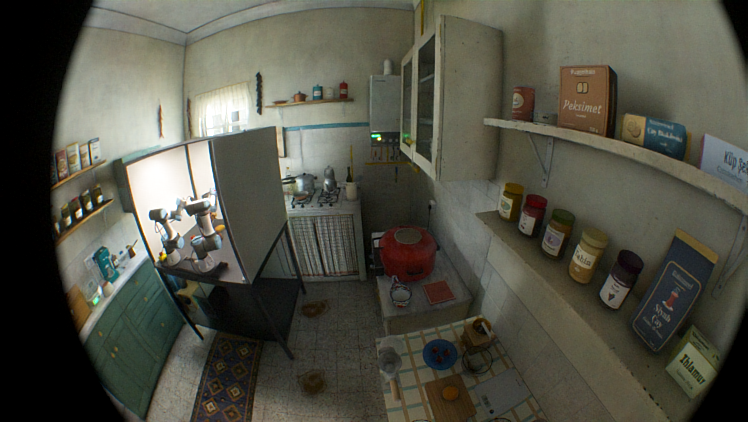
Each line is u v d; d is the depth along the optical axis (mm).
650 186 238
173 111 1326
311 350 1310
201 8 900
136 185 556
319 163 2269
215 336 1057
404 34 2037
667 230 184
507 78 747
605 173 375
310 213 1798
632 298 240
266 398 777
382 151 2405
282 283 1721
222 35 1434
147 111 860
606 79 252
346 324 1636
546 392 433
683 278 87
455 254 1365
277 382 941
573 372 357
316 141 2187
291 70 1872
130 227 648
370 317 1744
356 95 2146
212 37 1385
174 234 746
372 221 2645
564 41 428
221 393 611
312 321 1601
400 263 1166
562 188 535
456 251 1349
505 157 828
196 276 783
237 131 926
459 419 463
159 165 827
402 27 2004
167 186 934
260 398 755
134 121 678
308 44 1828
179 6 629
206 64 1478
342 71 2025
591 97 300
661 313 113
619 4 195
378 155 2408
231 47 1539
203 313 1050
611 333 196
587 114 319
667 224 185
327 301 1869
